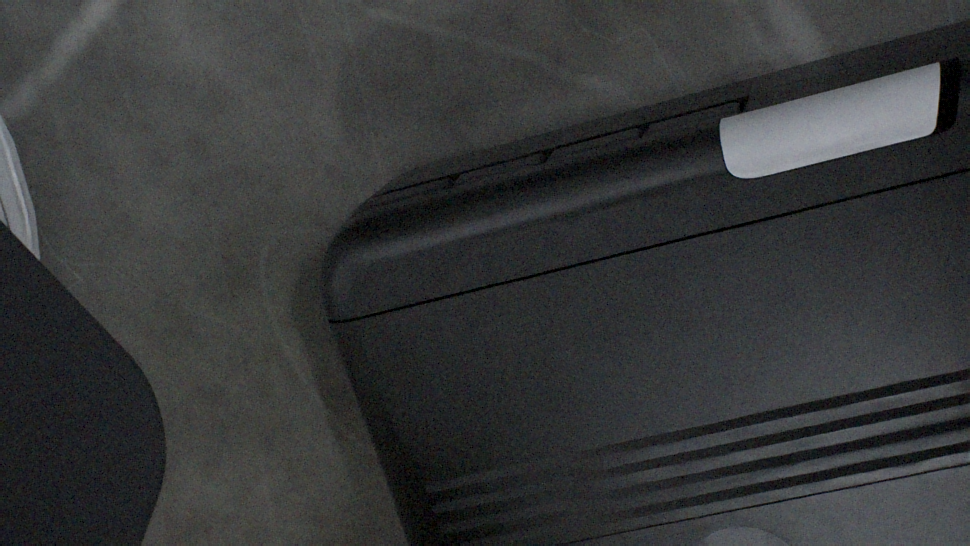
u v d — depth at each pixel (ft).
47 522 0.256
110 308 0.735
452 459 0.617
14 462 0.253
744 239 0.569
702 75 0.653
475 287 0.593
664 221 0.572
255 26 0.680
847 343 0.574
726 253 0.572
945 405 0.575
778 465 0.594
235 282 0.719
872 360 0.575
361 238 0.600
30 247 0.722
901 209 0.556
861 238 0.561
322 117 0.688
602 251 0.580
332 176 0.695
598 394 0.598
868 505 0.592
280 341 0.724
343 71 0.680
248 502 0.754
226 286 0.721
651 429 0.598
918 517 0.590
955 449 0.580
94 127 0.708
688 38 0.649
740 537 0.626
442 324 0.600
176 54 0.691
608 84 0.661
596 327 0.590
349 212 0.699
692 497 0.605
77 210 0.722
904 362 0.573
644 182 0.570
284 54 0.682
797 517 0.599
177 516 0.763
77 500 0.263
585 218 0.577
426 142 0.683
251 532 0.758
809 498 0.595
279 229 0.707
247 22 0.680
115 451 0.273
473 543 0.627
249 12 0.679
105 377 0.275
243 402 0.738
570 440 0.606
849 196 0.558
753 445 0.593
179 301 0.727
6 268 0.261
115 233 0.723
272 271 0.714
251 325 0.725
